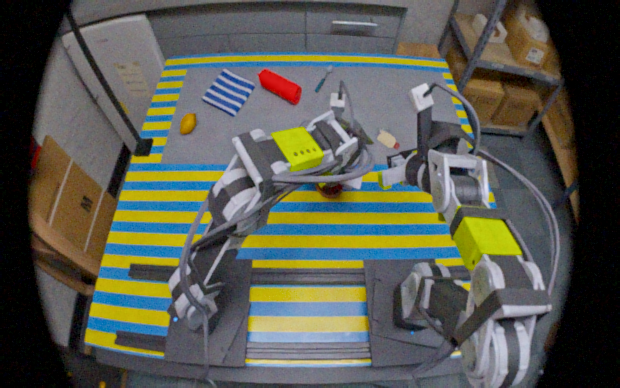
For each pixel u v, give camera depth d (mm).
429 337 558
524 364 250
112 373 998
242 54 1032
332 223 725
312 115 888
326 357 557
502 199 1612
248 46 1173
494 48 1404
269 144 398
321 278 630
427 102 448
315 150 432
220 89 932
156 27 1083
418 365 576
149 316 613
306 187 773
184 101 919
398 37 1121
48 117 1031
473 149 437
